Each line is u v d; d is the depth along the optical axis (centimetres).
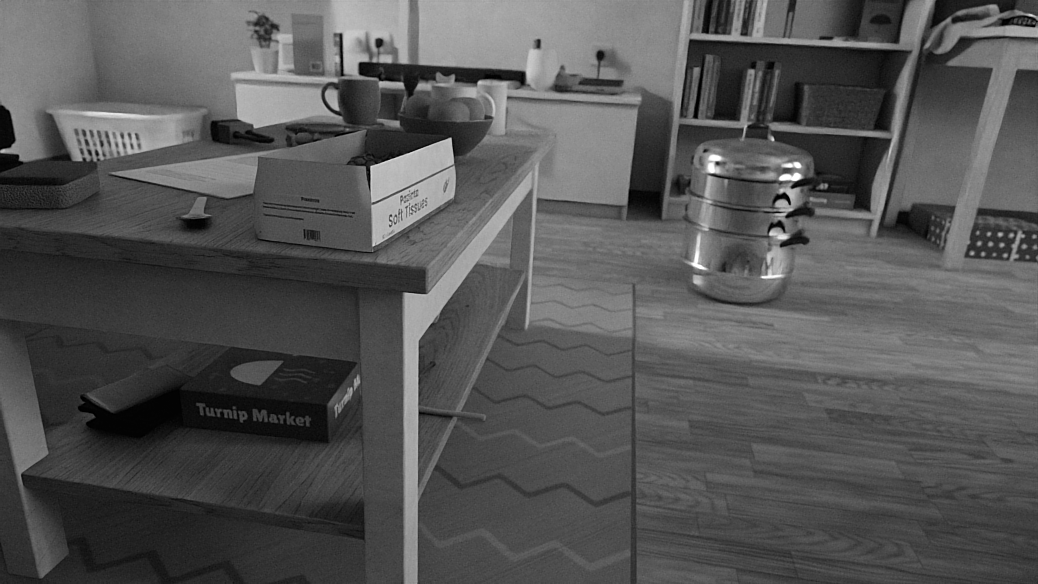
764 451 116.1
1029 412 134.2
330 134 128.0
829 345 160.5
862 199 273.3
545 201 270.7
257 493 75.2
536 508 97.9
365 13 294.8
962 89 267.8
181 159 96.7
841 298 192.6
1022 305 194.9
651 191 298.5
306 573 83.9
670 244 237.1
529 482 103.6
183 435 85.0
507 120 259.7
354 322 63.9
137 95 323.7
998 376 149.1
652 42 280.3
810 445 118.6
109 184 79.7
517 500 99.4
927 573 90.2
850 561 91.6
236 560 85.4
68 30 305.2
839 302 189.3
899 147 271.7
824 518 99.9
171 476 77.2
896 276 215.2
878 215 257.8
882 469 112.8
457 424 118.2
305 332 65.1
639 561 89.6
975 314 185.8
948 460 116.4
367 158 78.0
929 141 275.6
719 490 105.0
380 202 59.7
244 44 307.6
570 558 88.7
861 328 171.8
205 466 79.3
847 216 259.7
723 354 152.6
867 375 146.2
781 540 94.9
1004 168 274.4
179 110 315.6
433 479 103.1
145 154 98.9
